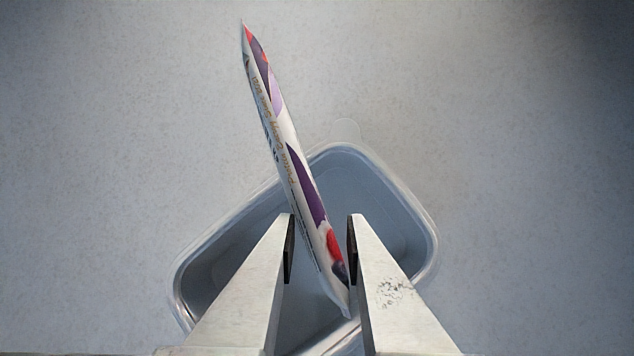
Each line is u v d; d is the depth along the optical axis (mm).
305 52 346
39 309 333
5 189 349
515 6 338
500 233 315
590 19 332
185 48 355
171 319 324
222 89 347
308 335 314
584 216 312
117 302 329
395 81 337
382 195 295
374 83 338
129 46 359
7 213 346
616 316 301
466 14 340
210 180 337
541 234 313
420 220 254
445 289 312
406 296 111
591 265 307
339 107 338
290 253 147
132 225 337
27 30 368
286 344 315
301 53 346
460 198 321
